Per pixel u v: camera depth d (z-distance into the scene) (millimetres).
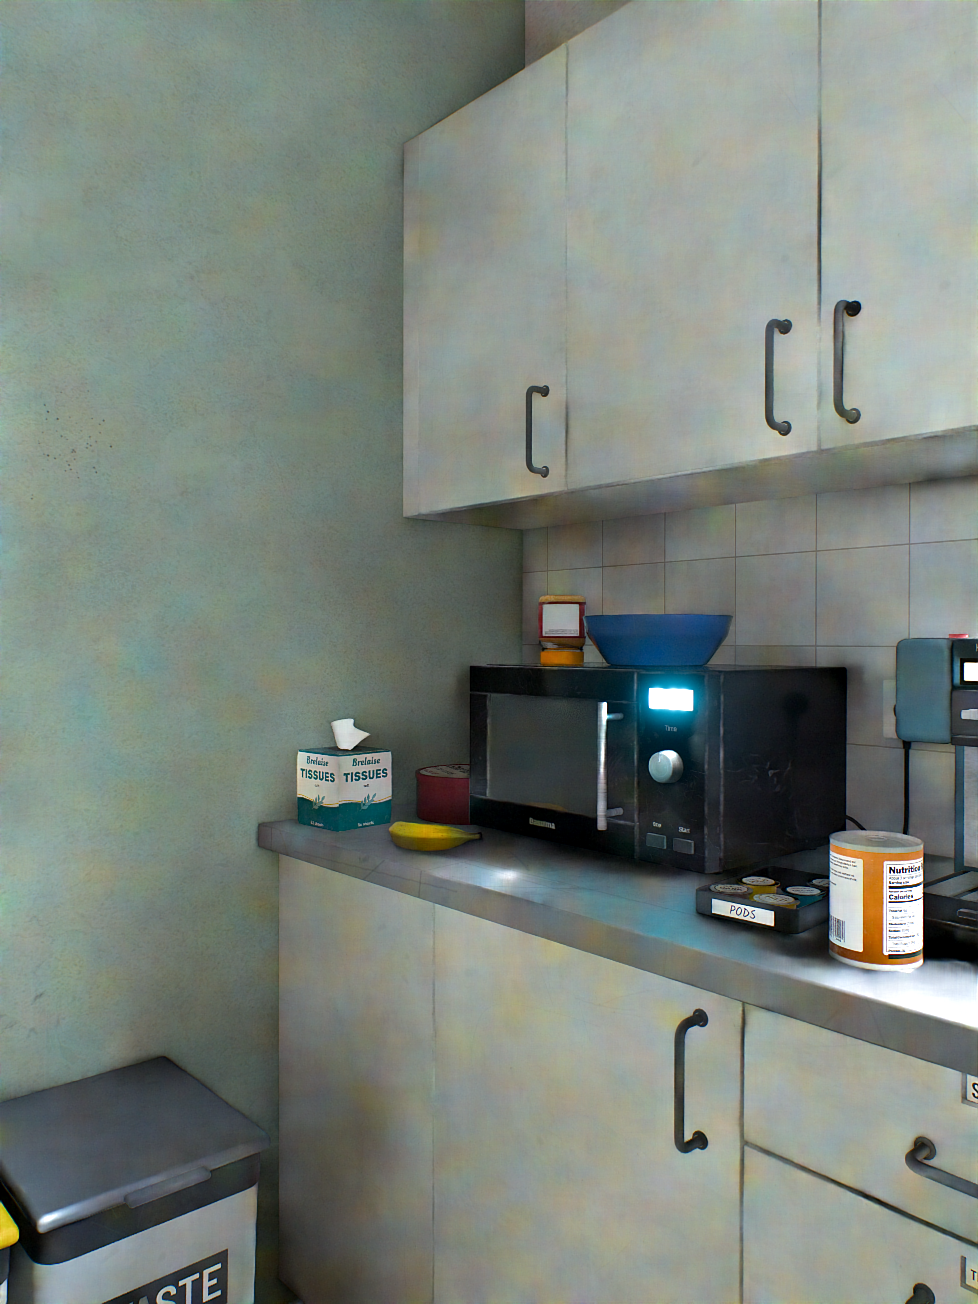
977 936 948
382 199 1829
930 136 1110
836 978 900
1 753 1400
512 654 2052
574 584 1953
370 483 1815
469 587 1974
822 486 1484
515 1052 1245
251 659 1657
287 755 1704
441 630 1927
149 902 1543
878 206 1156
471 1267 1310
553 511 1775
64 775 1457
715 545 1702
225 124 1621
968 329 1079
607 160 1472
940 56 1102
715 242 1328
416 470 1827
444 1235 1352
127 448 1517
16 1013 1415
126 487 1516
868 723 1495
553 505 1697
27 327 1420
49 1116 1317
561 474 1545
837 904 951
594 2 1921
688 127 1361
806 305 1226
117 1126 1290
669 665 1457
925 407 1115
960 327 1086
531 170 1594
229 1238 1242
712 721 1244
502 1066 1263
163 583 1556
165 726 1559
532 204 1592
